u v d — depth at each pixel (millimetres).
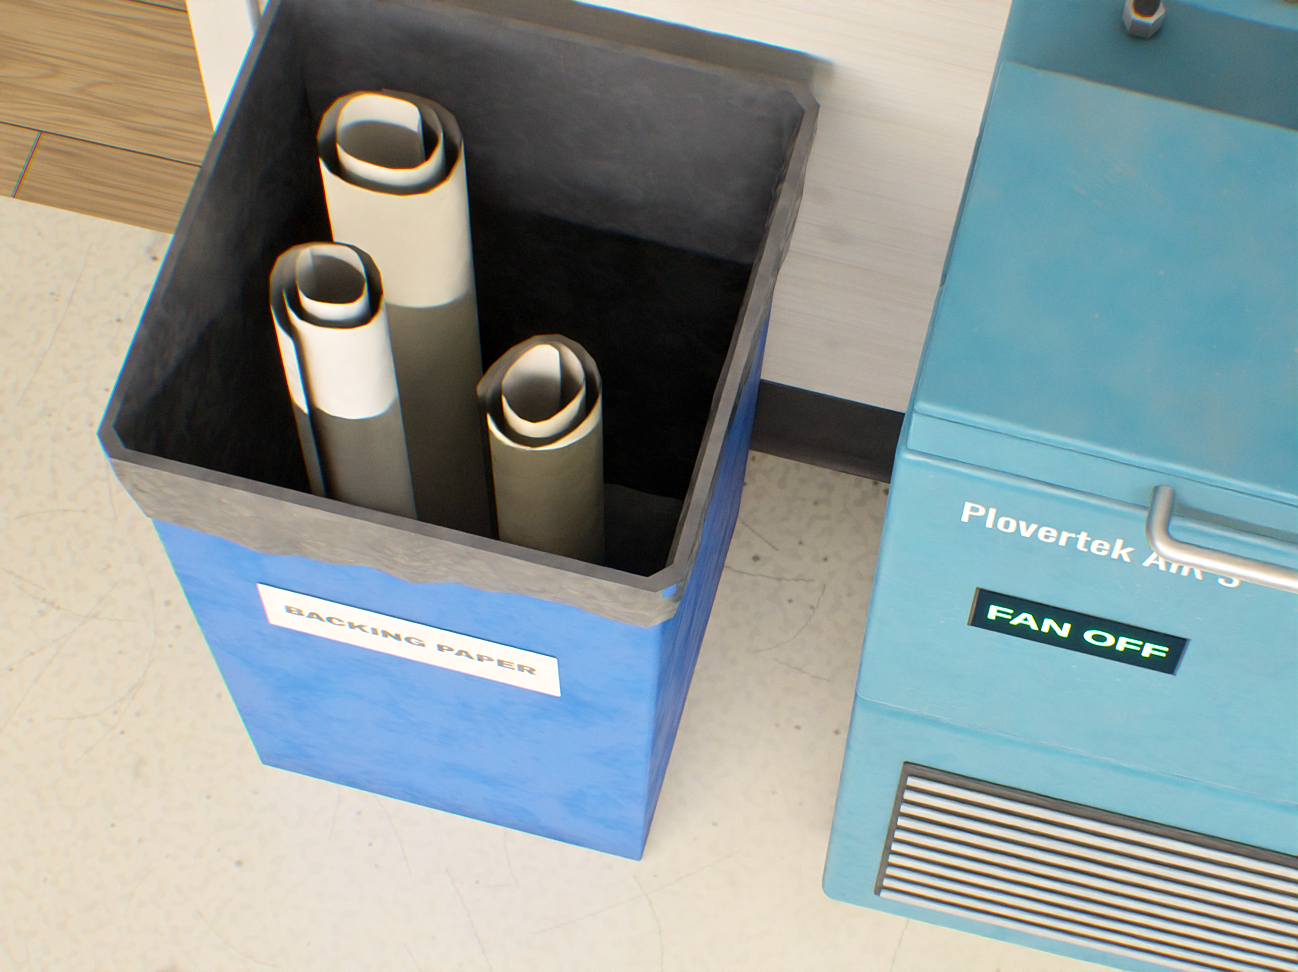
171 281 1816
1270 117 1665
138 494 1810
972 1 1834
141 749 2303
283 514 1776
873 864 2138
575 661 1913
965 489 1580
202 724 2315
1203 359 1539
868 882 2176
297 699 2131
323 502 1758
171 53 2569
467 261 1950
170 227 2497
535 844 2288
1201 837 1934
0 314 2455
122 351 2446
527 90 1949
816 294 2206
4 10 2582
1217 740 1794
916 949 2268
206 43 2068
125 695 2321
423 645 1954
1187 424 1522
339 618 1947
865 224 2102
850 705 2347
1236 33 1687
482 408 1891
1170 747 1821
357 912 2258
